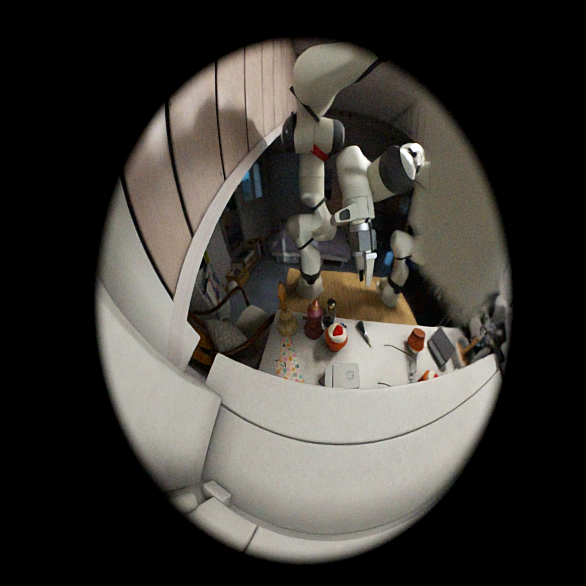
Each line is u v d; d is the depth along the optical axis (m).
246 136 0.162
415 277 1.978
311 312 0.328
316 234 0.478
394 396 0.122
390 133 1.008
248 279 2.200
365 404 0.125
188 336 0.129
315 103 0.110
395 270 0.543
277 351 0.355
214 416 0.099
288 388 0.148
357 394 0.136
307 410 0.129
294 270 0.889
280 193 3.220
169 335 0.094
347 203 0.240
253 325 1.026
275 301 1.812
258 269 2.430
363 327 0.380
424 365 0.265
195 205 0.115
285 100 0.237
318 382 0.295
